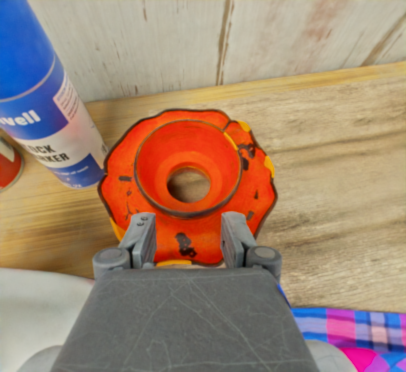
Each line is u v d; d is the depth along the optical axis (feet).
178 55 1.035
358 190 1.019
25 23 0.493
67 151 0.775
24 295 0.458
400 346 0.816
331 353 0.184
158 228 0.786
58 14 0.819
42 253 0.915
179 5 0.860
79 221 0.958
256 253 0.378
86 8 0.818
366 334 0.826
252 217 0.799
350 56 1.208
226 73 1.167
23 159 1.037
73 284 0.497
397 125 1.132
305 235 0.952
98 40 0.920
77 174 0.896
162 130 0.777
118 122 1.113
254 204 0.818
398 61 1.299
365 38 1.127
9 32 0.469
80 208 0.975
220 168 0.842
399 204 1.002
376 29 1.093
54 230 0.944
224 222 0.499
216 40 1.004
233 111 1.140
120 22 0.876
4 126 0.644
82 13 0.829
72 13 0.824
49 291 0.474
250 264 0.373
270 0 0.899
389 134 1.114
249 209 0.812
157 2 0.839
